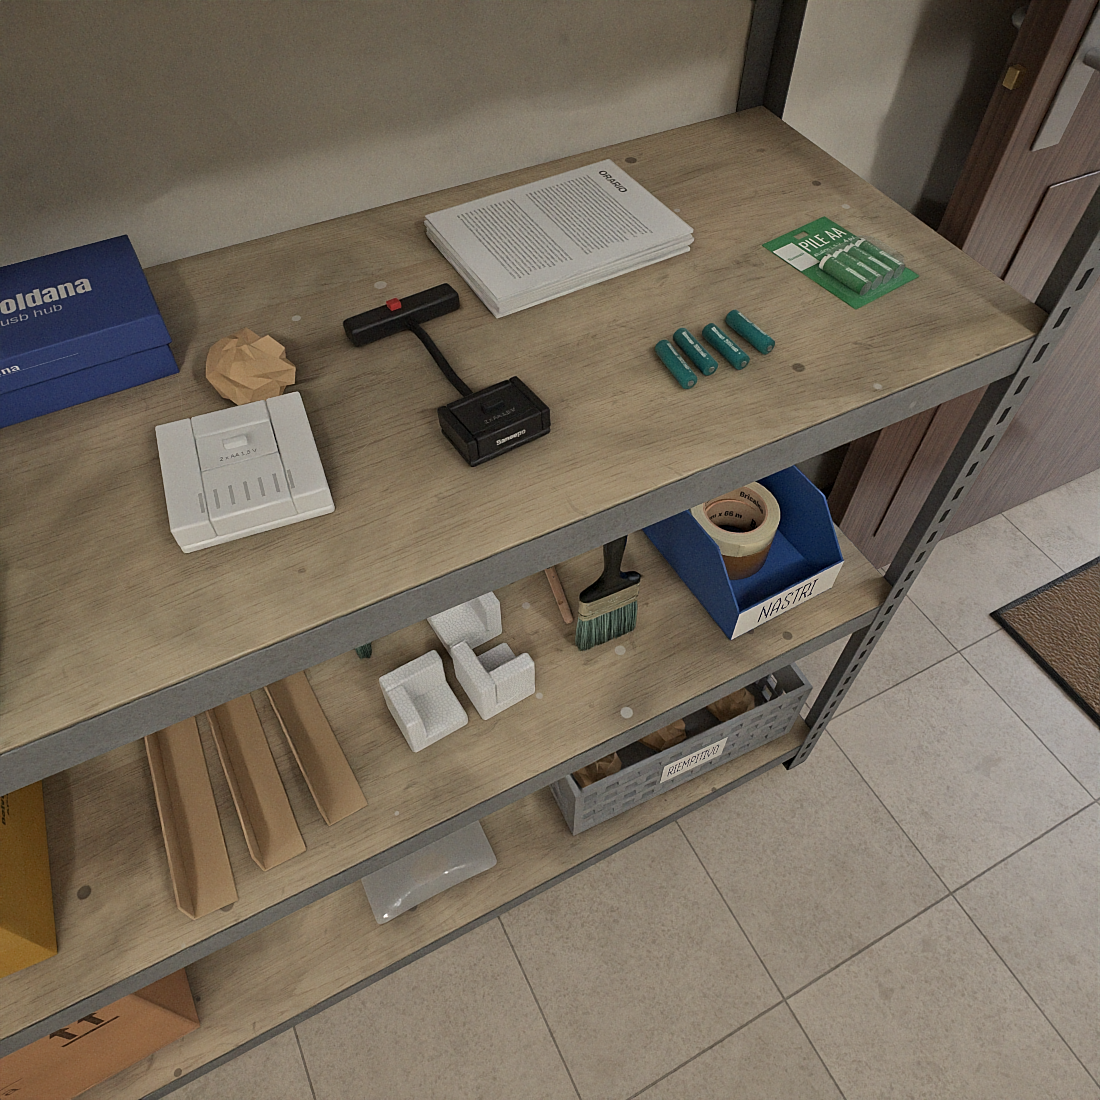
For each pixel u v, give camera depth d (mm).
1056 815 1432
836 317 736
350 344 709
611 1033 1233
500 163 874
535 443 641
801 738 1407
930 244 803
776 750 1393
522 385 642
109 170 708
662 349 690
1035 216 1062
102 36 640
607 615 975
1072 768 1483
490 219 788
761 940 1310
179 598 554
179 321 726
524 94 832
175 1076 1112
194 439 606
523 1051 1218
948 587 1715
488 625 1000
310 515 591
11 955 772
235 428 613
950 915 1334
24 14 609
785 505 1090
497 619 1000
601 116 890
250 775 918
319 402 667
